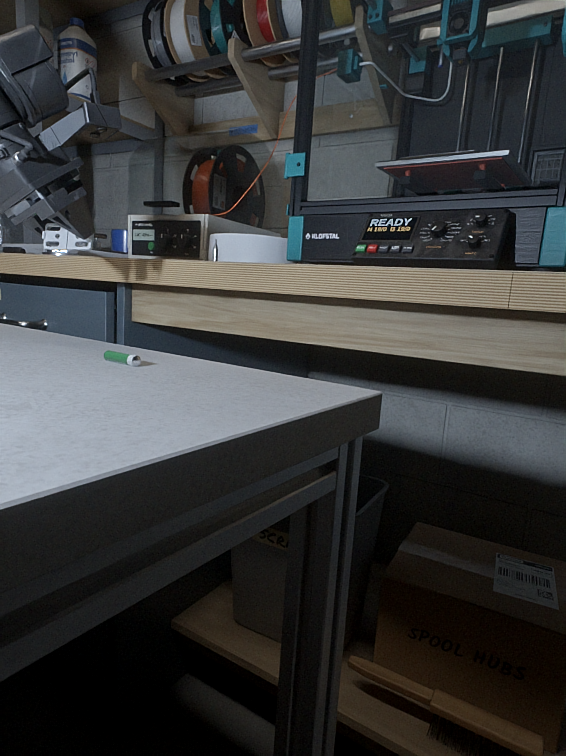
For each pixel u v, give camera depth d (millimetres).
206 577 1134
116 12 1626
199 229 922
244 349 1130
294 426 323
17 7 1204
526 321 529
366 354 1311
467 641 847
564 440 1092
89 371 434
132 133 1490
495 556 999
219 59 1224
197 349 997
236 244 817
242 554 1008
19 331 697
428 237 607
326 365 1377
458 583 894
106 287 1369
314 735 448
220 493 271
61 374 412
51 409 302
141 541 243
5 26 1806
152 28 1313
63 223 541
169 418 300
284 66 1257
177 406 331
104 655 935
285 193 1388
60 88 537
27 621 207
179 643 1086
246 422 302
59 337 660
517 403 1133
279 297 686
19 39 505
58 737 954
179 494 245
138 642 977
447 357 576
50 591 207
